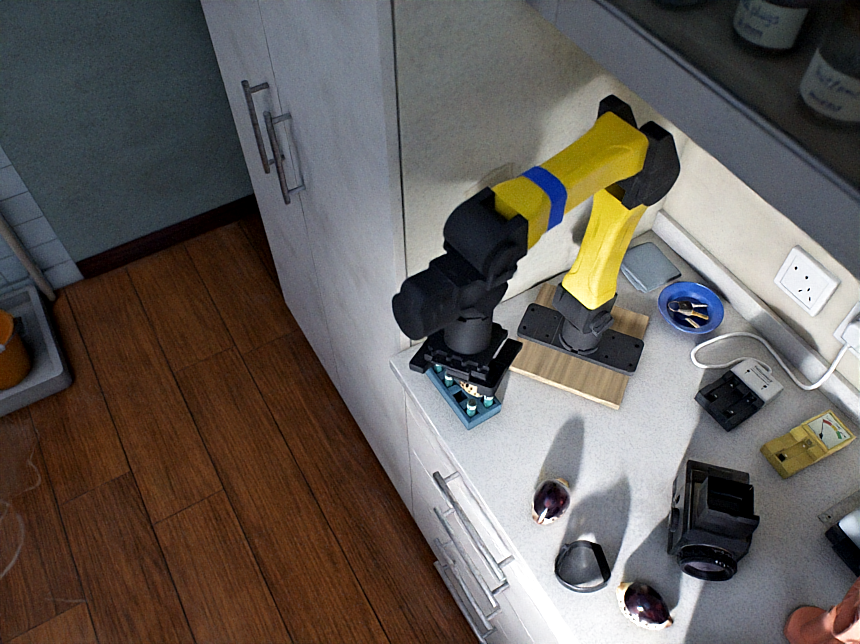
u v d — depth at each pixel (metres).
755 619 0.953
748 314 1.224
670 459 1.087
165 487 1.974
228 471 2.000
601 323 1.090
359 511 1.932
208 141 2.273
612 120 0.817
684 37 0.730
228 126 2.272
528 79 0.892
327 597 1.803
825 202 0.564
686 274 1.295
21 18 1.749
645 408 1.137
